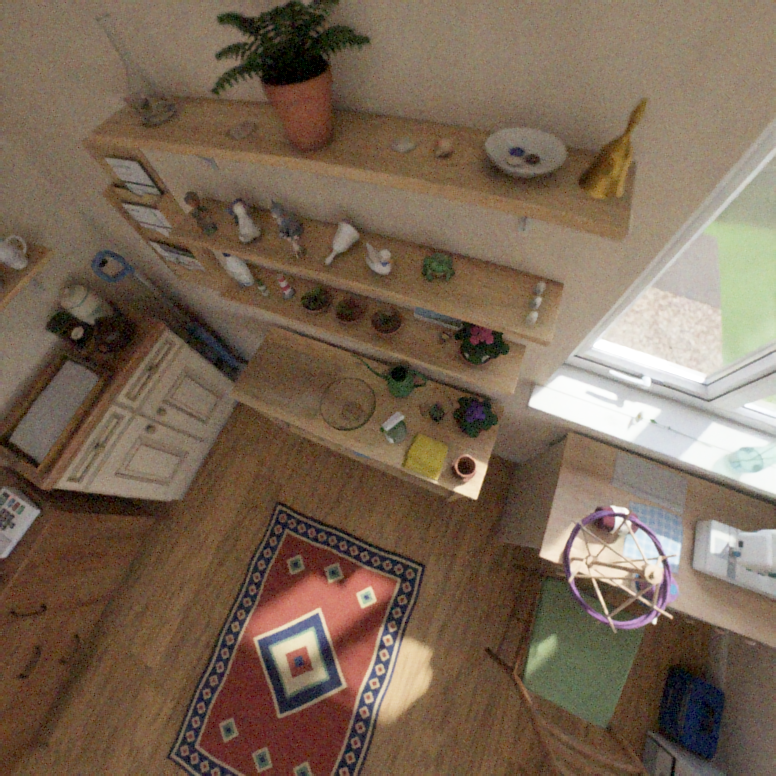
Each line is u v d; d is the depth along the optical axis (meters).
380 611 1.618
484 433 1.200
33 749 1.416
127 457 1.416
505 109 0.422
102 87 0.629
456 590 1.640
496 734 1.375
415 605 1.624
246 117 0.520
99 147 0.809
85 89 0.649
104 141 0.562
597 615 0.731
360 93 0.475
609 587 1.586
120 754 1.404
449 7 0.346
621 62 0.330
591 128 0.399
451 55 0.389
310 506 1.861
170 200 0.896
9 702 1.143
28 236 1.103
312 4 0.389
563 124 0.409
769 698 1.110
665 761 1.167
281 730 1.425
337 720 1.432
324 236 0.745
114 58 0.556
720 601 0.936
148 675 1.545
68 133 0.809
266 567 1.732
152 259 1.381
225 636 1.601
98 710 1.484
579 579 1.614
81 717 1.473
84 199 1.121
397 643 1.551
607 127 0.391
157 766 1.381
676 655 1.437
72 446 1.133
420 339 0.916
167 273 1.459
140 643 1.608
